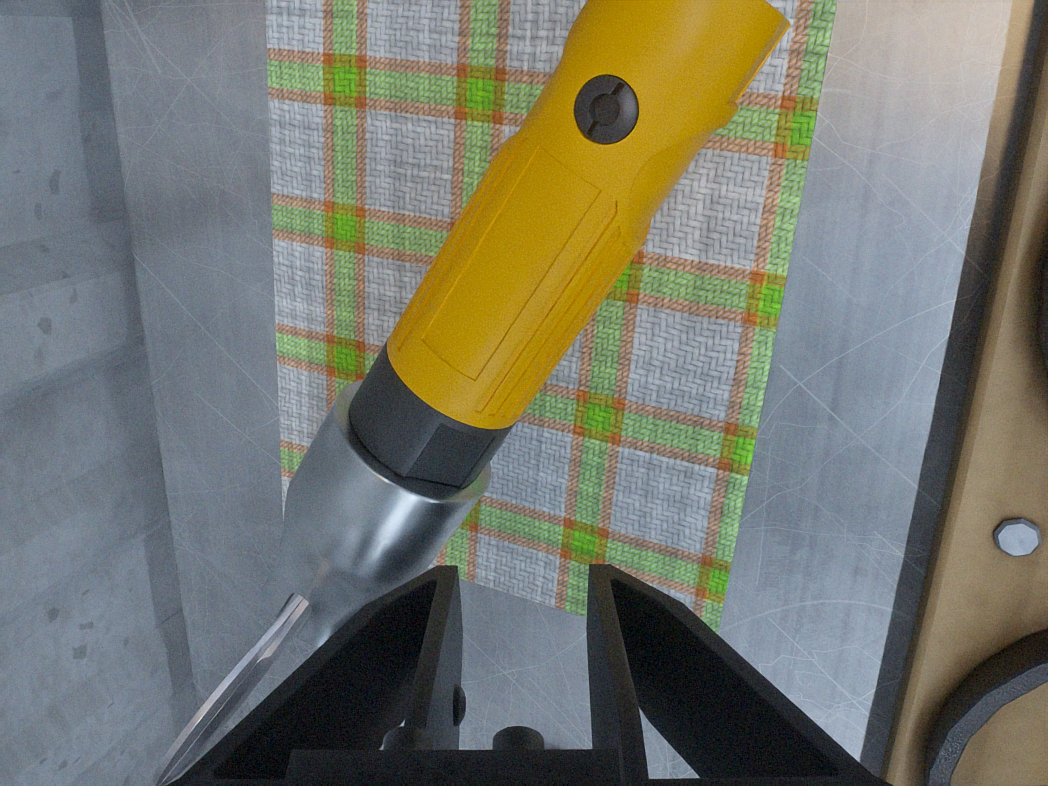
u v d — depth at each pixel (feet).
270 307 0.935
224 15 0.840
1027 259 0.588
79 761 1.148
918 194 0.655
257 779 0.297
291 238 0.886
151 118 0.915
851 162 0.666
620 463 0.822
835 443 0.742
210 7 0.843
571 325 0.672
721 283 0.730
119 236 1.074
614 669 0.307
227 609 1.125
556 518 0.871
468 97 0.763
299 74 0.821
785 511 0.780
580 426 0.826
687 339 0.757
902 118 0.643
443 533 0.769
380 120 0.804
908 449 0.720
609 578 0.386
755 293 0.721
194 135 0.901
